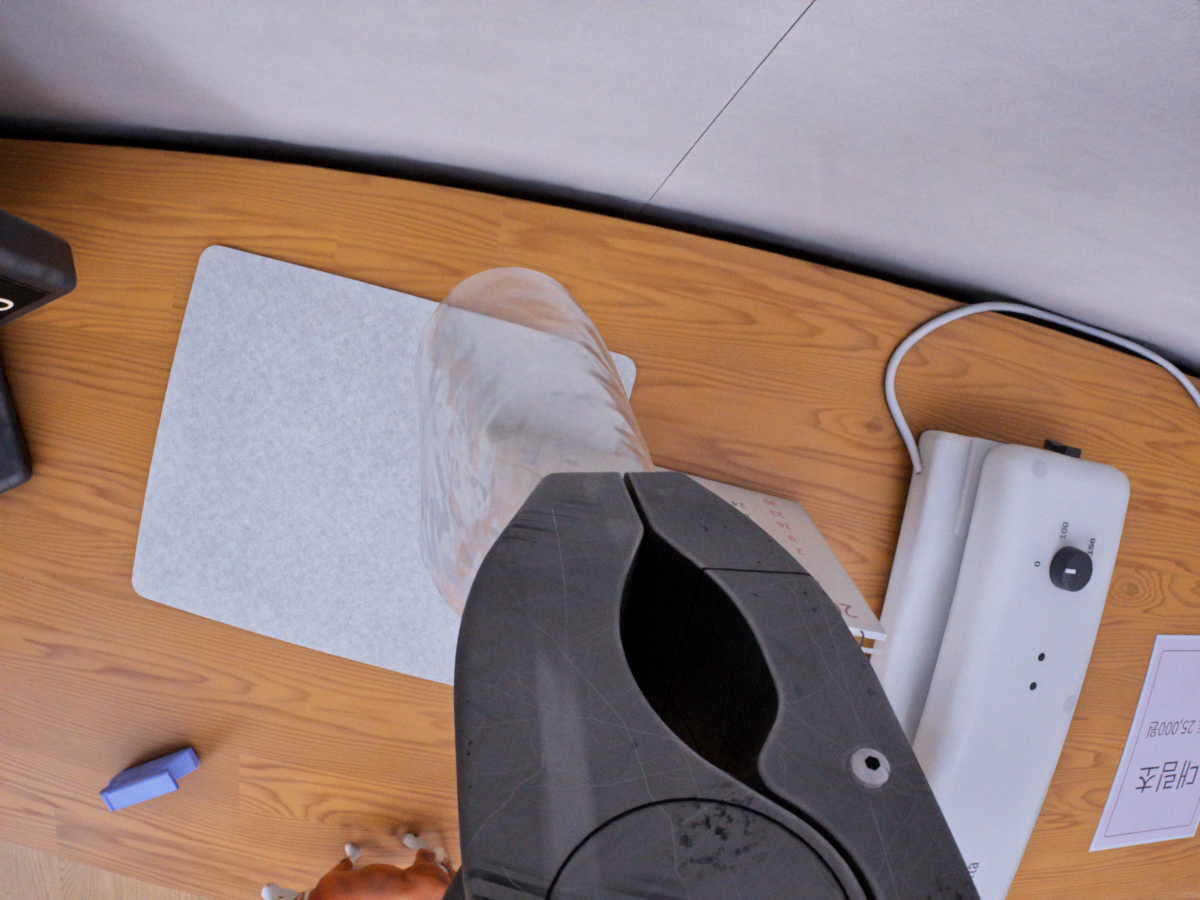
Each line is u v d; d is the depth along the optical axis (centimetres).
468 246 45.2
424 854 46.0
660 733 9.6
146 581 44.6
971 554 44.3
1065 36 17.6
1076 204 29.9
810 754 9.4
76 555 44.1
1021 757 43.2
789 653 10.9
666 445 47.7
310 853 47.8
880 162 31.8
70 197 41.8
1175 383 52.0
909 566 47.3
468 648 10.5
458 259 45.2
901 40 20.9
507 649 10.5
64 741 45.0
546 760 9.1
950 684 43.7
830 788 9.0
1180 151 21.7
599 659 10.5
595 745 9.3
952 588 47.2
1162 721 55.2
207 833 46.8
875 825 8.6
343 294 44.4
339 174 43.8
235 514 44.9
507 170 44.9
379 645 46.7
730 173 38.2
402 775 47.9
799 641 11.1
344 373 44.9
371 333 44.8
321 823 47.7
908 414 49.4
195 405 44.0
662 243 46.4
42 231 33.0
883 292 48.4
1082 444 51.4
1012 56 19.7
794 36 22.4
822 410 48.7
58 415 43.1
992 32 18.8
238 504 44.9
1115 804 55.5
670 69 26.9
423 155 44.1
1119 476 42.4
